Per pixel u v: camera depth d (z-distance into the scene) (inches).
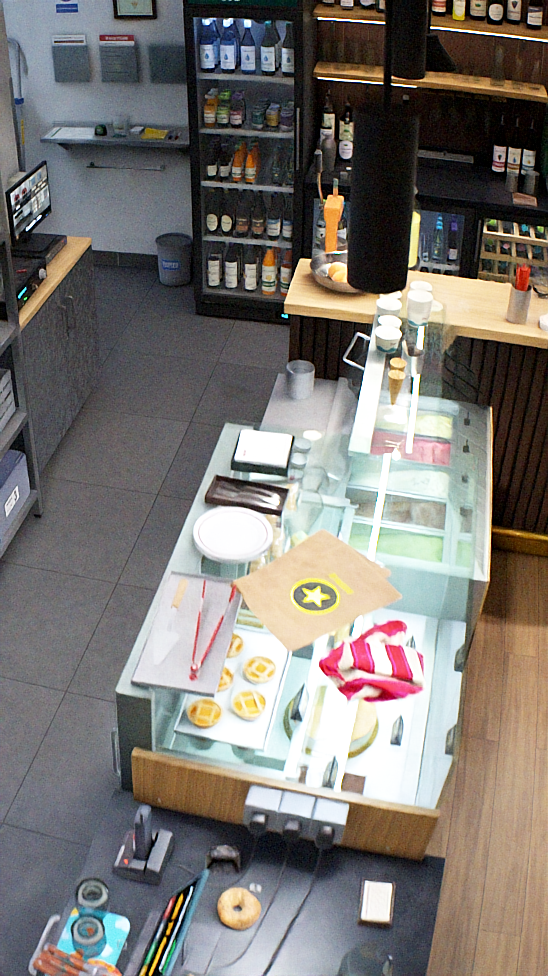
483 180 187.39
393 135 45.33
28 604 154.07
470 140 192.16
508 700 126.86
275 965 67.66
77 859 117.05
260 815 72.64
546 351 126.88
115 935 71.54
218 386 197.75
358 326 137.07
